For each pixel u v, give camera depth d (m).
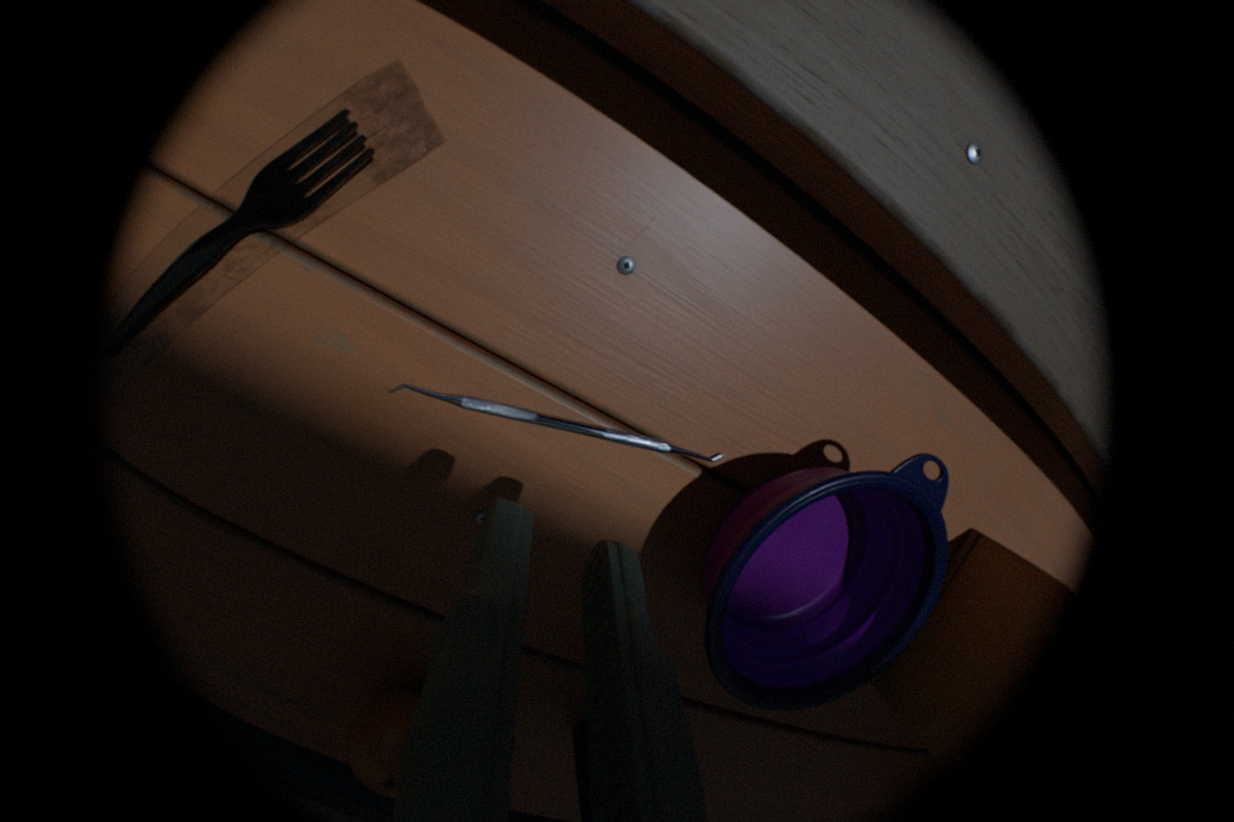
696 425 0.212
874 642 0.220
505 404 0.192
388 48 0.155
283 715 0.215
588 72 0.169
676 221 0.188
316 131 0.152
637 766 0.071
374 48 0.154
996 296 0.167
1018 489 0.263
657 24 0.128
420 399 0.189
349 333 0.178
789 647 0.233
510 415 0.191
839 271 0.206
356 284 0.176
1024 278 0.167
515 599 0.091
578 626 0.229
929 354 0.225
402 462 0.194
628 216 0.185
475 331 0.186
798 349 0.212
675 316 0.198
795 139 0.146
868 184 0.148
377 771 0.175
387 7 0.151
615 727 0.080
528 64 0.165
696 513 0.224
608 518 0.216
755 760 0.281
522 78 0.166
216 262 0.162
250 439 0.180
